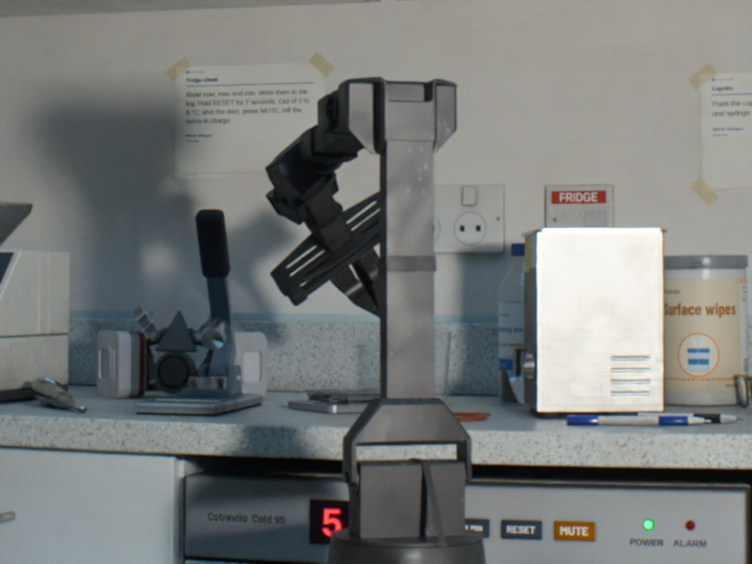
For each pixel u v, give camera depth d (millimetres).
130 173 2708
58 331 2384
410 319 1606
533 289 2101
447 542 1536
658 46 2487
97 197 2720
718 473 2000
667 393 2253
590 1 2524
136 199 2700
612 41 2508
